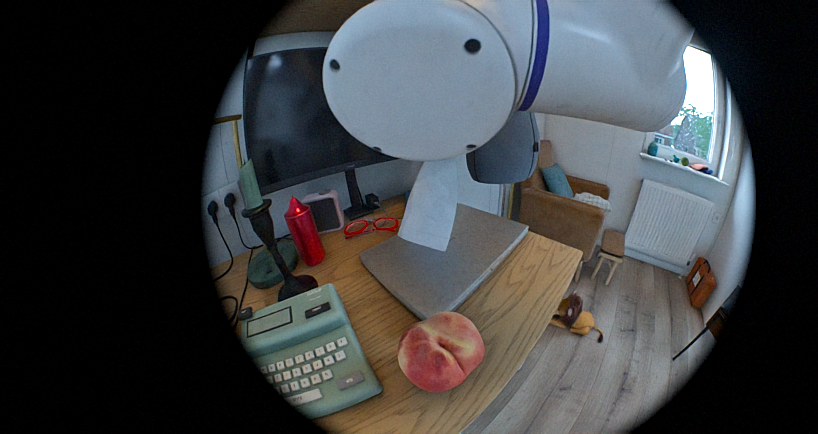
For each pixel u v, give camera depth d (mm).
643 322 814
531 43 81
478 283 306
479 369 183
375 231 456
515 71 70
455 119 87
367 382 128
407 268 313
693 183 933
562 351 768
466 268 323
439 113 83
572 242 1134
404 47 53
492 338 226
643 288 1073
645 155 1086
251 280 197
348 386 115
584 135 1461
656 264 1267
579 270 1208
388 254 343
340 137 375
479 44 56
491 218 491
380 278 296
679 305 826
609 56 77
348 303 251
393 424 103
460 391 155
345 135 383
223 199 219
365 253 337
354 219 500
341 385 112
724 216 746
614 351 699
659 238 1164
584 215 1029
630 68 79
